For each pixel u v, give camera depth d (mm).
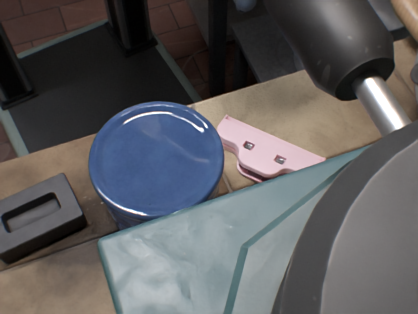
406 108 600
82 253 514
